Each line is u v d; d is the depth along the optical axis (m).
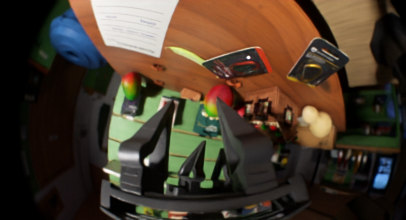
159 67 0.222
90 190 0.790
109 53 0.141
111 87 1.312
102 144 1.231
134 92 0.266
